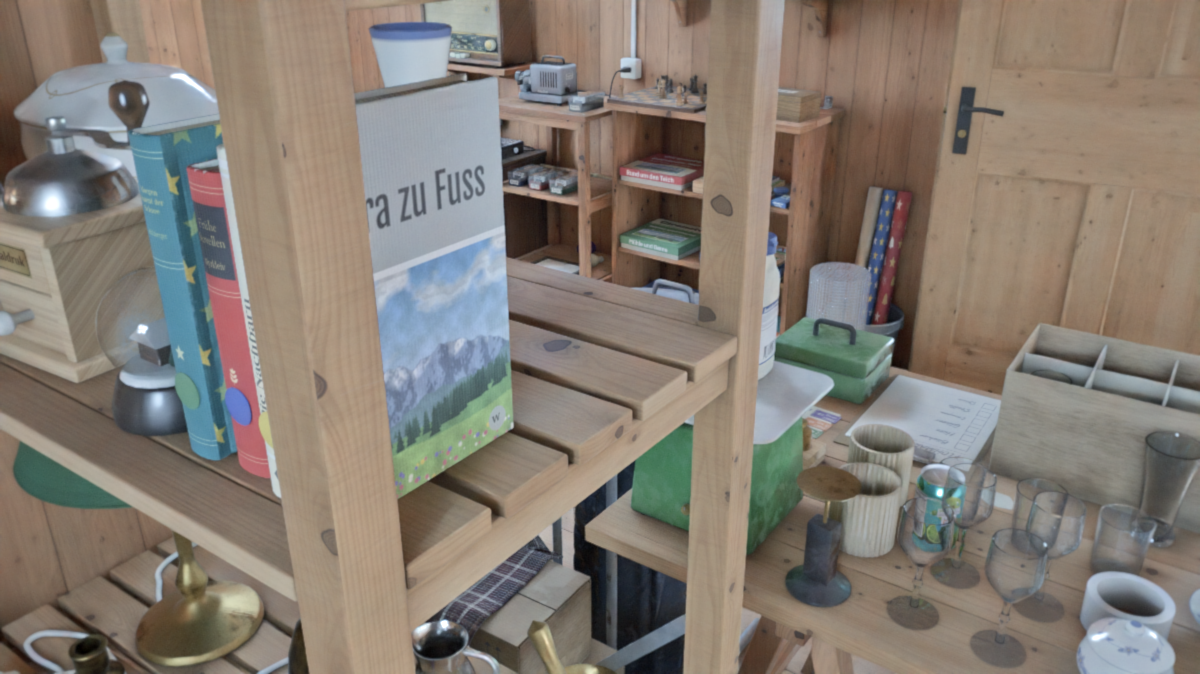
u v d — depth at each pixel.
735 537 0.852
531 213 4.356
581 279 0.877
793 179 3.298
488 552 0.562
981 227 3.154
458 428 0.579
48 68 1.169
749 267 0.745
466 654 1.043
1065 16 2.825
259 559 0.500
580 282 0.870
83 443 0.608
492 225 0.561
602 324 0.781
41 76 1.165
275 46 0.359
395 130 0.483
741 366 0.777
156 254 0.543
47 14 1.154
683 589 2.089
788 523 1.453
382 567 0.476
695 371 0.714
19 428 0.635
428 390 0.549
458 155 0.524
